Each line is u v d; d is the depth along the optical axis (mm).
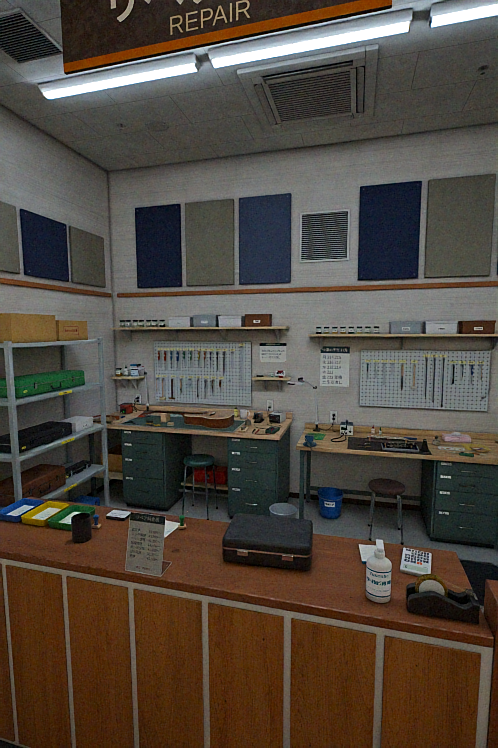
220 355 4559
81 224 4294
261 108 3323
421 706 1259
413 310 3993
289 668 1375
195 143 4009
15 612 1674
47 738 1703
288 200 4170
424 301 3957
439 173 3803
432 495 3511
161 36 1092
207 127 3692
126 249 4755
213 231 4419
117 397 5007
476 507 3406
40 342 3173
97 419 4388
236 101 3273
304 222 4178
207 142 3989
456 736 1240
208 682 1468
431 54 2723
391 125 3673
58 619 1616
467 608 1238
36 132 3670
